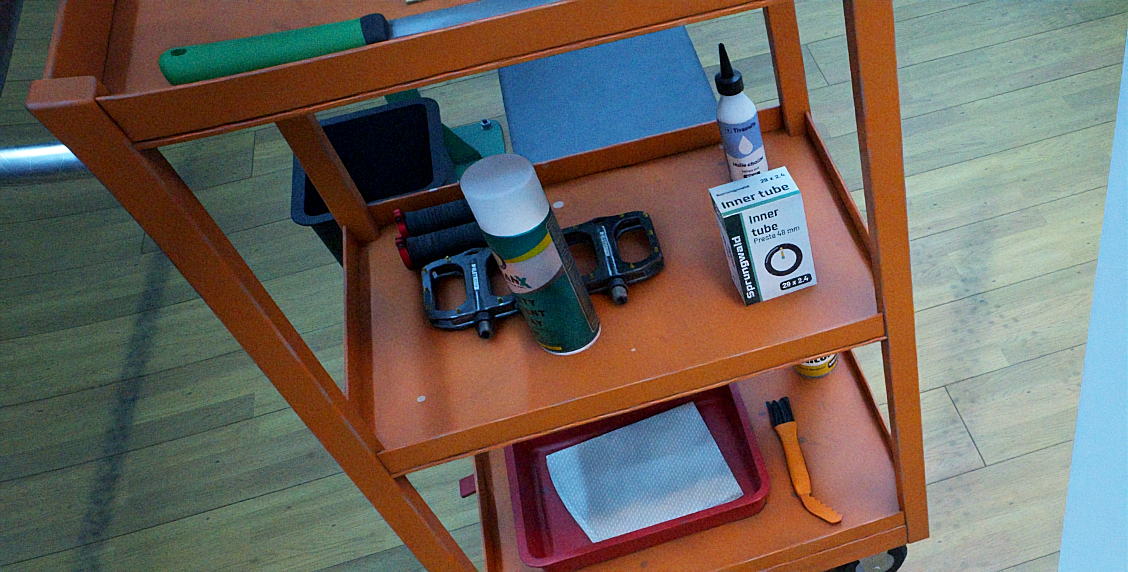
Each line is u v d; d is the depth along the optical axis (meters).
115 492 1.562
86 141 0.614
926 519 1.229
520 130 2.079
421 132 1.550
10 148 0.623
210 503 1.537
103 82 0.668
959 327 1.669
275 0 0.728
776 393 1.375
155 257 1.909
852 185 1.915
